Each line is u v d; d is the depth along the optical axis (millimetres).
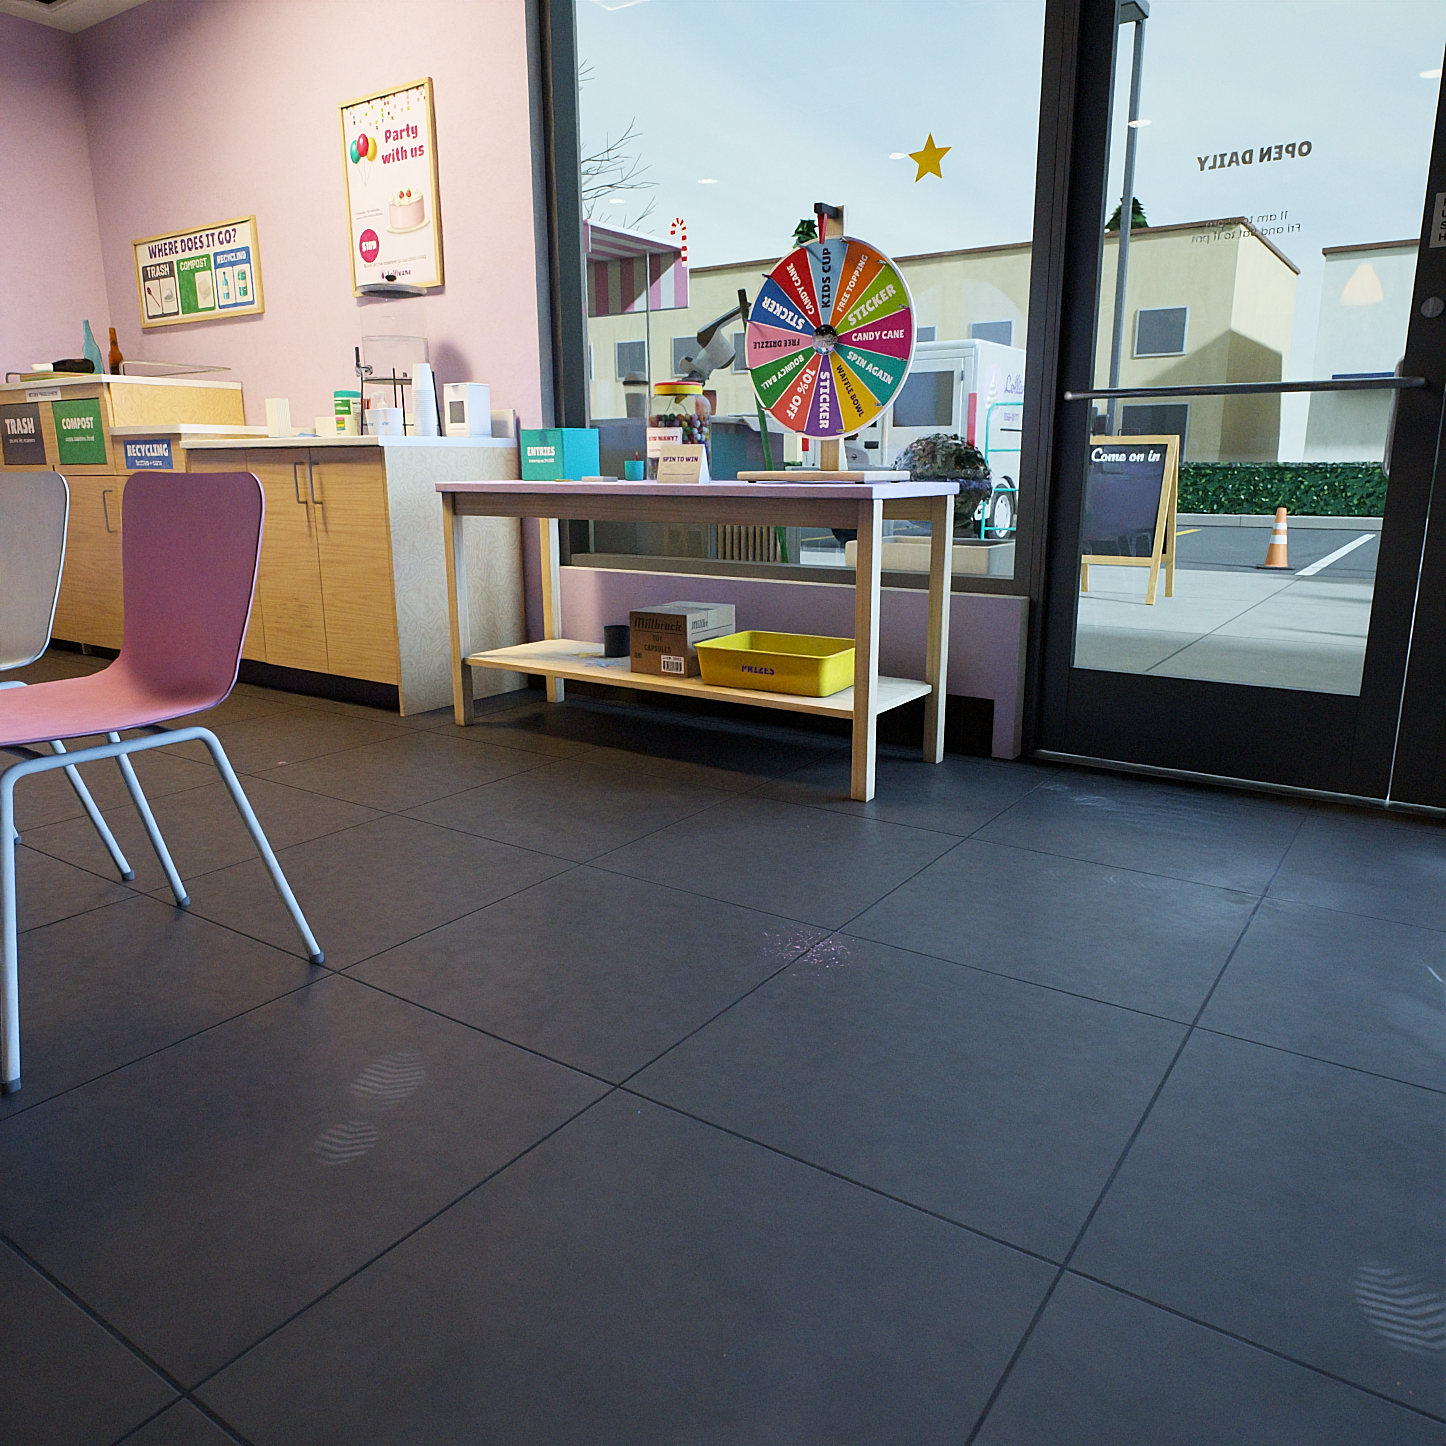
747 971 1790
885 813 2594
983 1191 1248
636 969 1799
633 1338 1040
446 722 3525
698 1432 939
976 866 2251
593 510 3011
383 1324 1058
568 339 3795
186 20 4484
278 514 3791
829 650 3079
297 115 4215
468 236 3836
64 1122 1386
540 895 2109
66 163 4991
